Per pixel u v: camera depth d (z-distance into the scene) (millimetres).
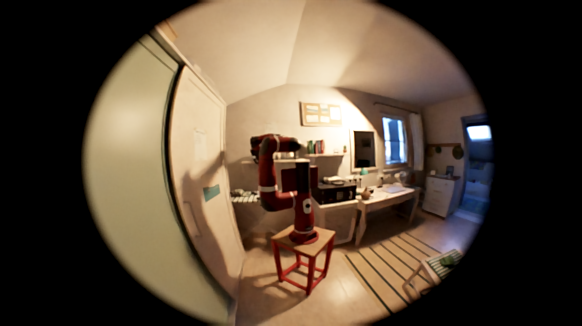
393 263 819
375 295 485
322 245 688
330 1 274
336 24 504
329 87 1662
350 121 1731
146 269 149
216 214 800
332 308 462
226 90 1177
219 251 676
